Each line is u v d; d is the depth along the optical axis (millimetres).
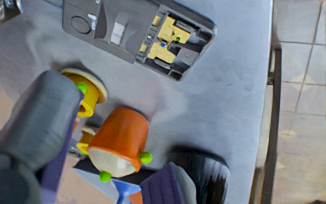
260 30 182
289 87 1408
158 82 277
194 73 247
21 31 278
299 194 2638
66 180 672
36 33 272
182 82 264
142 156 312
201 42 212
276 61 1178
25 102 51
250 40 193
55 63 312
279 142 1911
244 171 398
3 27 282
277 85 1099
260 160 1793
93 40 228
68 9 204
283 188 2627
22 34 282
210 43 196
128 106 342
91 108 299
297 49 1181
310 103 1451
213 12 184
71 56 288
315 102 1429
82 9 200
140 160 324
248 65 215
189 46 213
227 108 275
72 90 63
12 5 231
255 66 213
